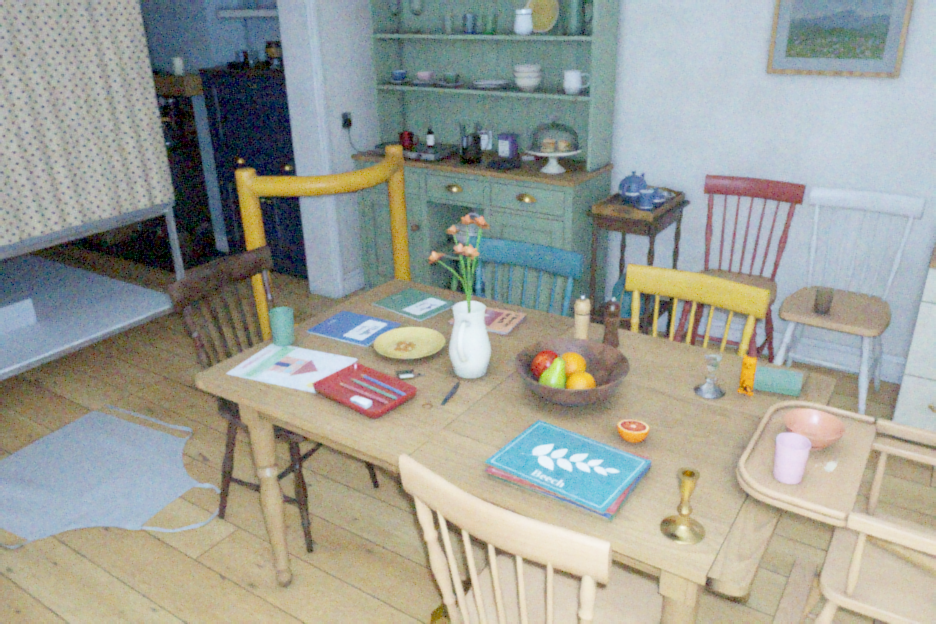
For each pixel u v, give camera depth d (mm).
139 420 3292
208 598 2304
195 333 2377
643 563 1487
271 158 4675
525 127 4046
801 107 3294
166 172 3721
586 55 3718
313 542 2531
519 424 1788
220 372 2070
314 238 4479
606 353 1961
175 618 2233
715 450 1670
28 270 4481
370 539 2539
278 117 4519
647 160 3768
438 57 4198
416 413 1845
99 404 3430
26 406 3427
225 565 2437
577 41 3721
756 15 3266
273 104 4504
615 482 1531
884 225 3273
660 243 3883
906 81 3045
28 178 3167
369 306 2487
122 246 5603
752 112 3413
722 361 2067
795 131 3341
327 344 2222
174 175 5341
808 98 3266
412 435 1753
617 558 1521
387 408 1839
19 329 3672
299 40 4006
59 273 4419
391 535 2555
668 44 3515
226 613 2246
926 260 3229
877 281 3367
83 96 3295
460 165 3884
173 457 3017
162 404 3417
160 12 4963
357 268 4689
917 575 1551
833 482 1507
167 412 3350
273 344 2227
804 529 2538
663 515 1468
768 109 3371
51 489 2834
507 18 3884
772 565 2384
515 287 3918
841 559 1598
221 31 4838
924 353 2872
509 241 2631
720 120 3504
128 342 4046
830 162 3305
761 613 2202
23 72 3070
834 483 1504
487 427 1779
